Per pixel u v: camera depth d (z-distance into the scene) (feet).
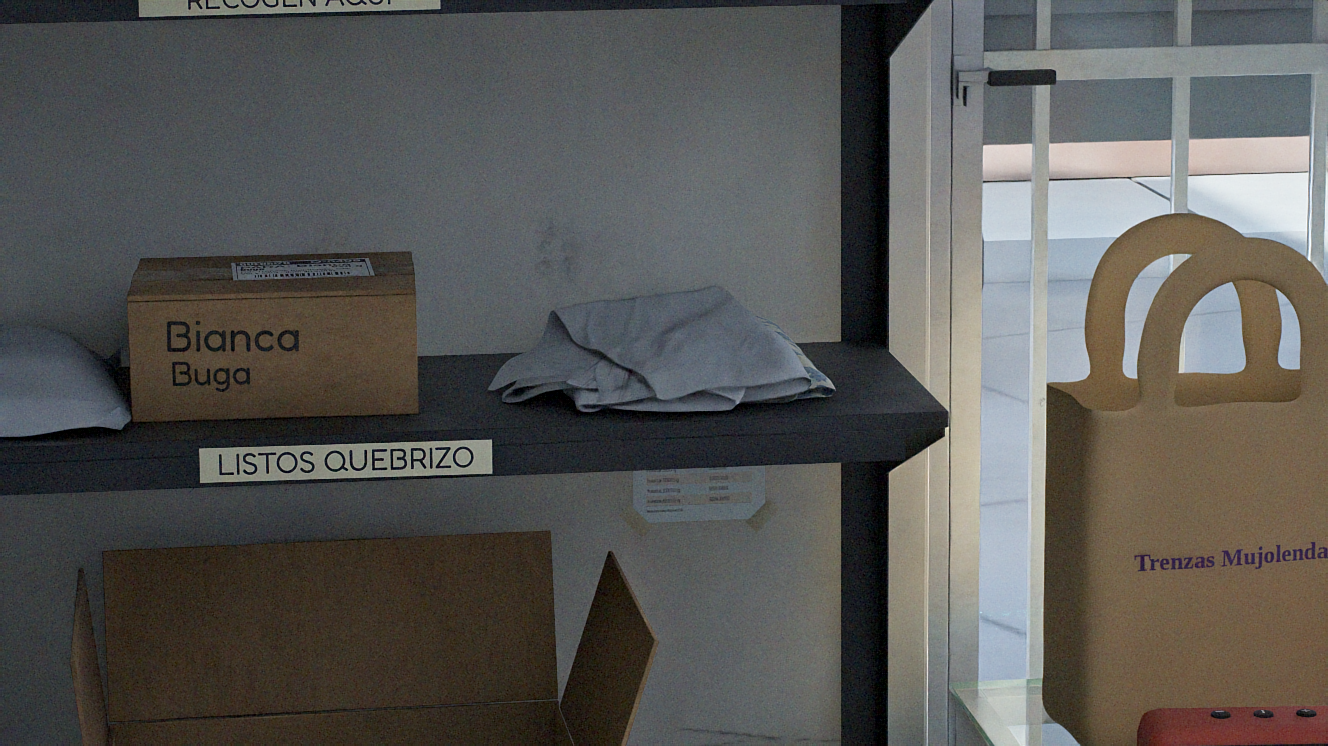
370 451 7.656
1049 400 8.394
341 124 8.481
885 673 8.735
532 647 8.527
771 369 7.855
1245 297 8.536
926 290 8.753
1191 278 8.066
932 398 7.945
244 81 8.430
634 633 7.885
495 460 7.698
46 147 8.402
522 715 8.511
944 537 9.079
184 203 8.471
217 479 7.625
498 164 8.550
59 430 7.625
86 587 8.269
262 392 7.791
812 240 8.689
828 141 8.643
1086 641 8.234
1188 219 8.514
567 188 8.584
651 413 7.818
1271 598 8.296
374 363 7.801
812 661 8.911
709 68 8.568
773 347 7.965
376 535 8.699
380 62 8.463
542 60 8.512
